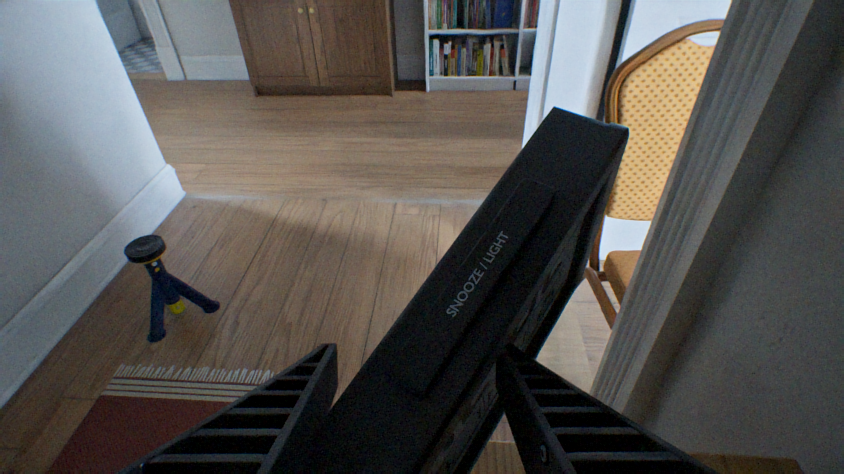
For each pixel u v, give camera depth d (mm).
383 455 96
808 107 348
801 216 352
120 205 1818
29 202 1431
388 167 2360
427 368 101
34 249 1452
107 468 1185
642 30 1237
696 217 469
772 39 362
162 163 2069
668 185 530
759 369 395
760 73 376
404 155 2454
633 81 979
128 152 1854
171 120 2895
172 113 2981
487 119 2776
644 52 956
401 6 3054
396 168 2350
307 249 1862
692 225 477
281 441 78
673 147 1036
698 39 1248
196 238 1940
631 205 1114
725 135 425
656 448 79
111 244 1755
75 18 1583
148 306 1638
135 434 1255
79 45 1602
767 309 387
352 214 2044
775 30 359
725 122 422
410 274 1730
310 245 1882
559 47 1308
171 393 1352
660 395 582
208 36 3273
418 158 2425
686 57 954
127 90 1839
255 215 2059
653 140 1032
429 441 96
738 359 425
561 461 73
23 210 1412
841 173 316
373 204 2101
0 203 1340
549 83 1375
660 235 551
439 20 2888
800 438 347
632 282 629
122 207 1829
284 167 2390
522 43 3114
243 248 1879
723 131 426
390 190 2189
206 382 1378
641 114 1007
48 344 1492
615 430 82
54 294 1507
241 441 81
